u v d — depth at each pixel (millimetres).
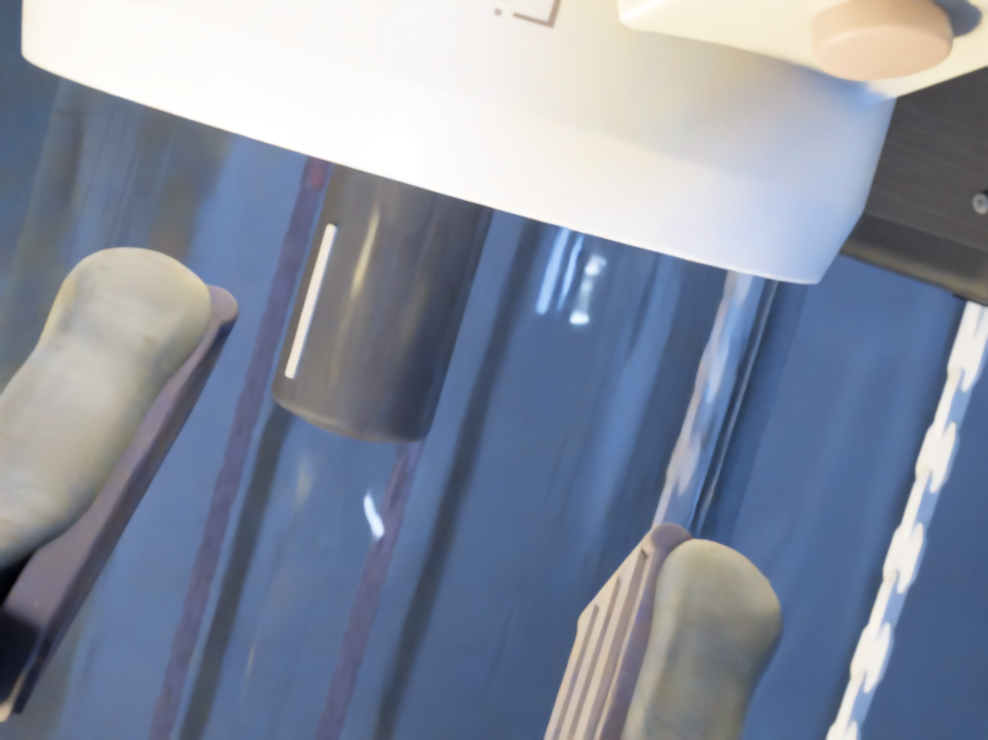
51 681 942
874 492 850
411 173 300
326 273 360
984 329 665
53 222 873
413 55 295
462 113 297
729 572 180
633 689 172
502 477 1100
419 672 1101
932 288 837
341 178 360
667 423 1176
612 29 298
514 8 295
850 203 339
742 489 1239
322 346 359
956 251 656
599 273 1104
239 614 1006
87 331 171
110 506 163
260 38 299
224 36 301
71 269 886
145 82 311
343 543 1038
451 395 1058
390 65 295
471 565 1104
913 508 673
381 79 296
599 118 300
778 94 312
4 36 830
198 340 175
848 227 347
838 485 831
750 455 1235
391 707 1095
